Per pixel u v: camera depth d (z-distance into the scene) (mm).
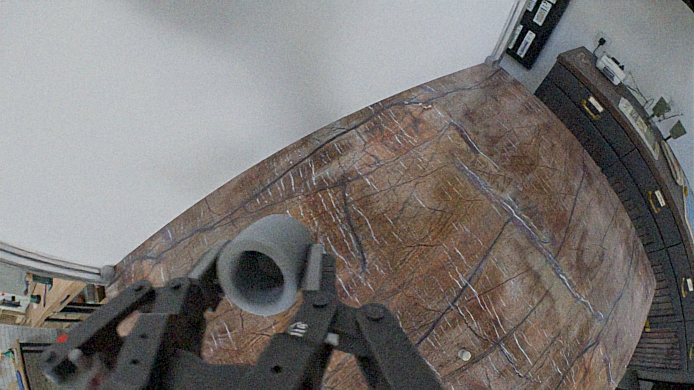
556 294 337
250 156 488
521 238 403
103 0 86
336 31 330
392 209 455
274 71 341
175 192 417
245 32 250
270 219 113
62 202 203
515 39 952
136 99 217
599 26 430
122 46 148
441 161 494
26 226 141
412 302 377
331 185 485
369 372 58
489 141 513
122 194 312
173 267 425
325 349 67
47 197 169
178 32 189
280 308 86
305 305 66
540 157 485
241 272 99
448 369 314
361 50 398
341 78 442
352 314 69
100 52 129
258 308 87
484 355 314
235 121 382
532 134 520
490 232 417
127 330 351
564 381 239
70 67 107
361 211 457
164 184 378
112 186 282
